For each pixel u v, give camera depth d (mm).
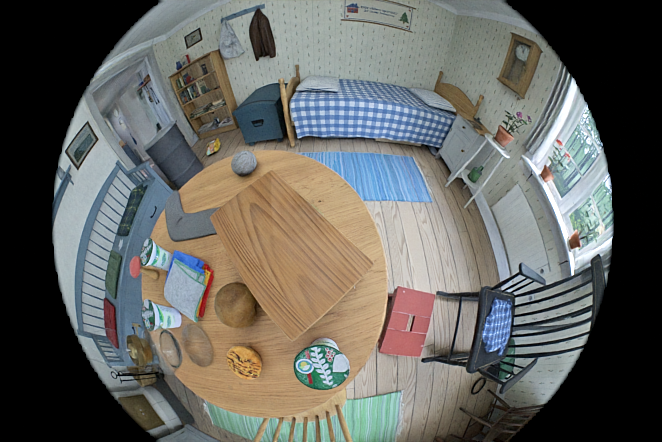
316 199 396
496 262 1012
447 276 994
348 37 1056
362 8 643
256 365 194
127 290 470
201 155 1676
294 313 199
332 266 232
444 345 748
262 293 210
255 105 1189
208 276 286
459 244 1113
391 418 484
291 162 460
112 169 467
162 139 810
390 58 1273
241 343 236
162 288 262
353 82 1521
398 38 977
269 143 1676
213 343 224
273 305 203
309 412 318
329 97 1184
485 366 336
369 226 363
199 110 1466
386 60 1310
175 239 329
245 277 220
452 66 1026
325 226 262
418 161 1565
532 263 550
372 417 508
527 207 631
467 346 706
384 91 1411
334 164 1479
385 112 1241
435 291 949
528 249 612
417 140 1479
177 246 325
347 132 1452
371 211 1250
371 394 622
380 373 703
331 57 1325
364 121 1342
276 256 237
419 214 1243
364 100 1175
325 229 260
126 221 620
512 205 799
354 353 239
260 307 277
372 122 1343
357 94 1289
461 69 917
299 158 468
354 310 280
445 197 1342
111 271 373
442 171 1516
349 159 1517
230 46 869
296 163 457
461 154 1166
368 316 274
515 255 752
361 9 659
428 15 513
